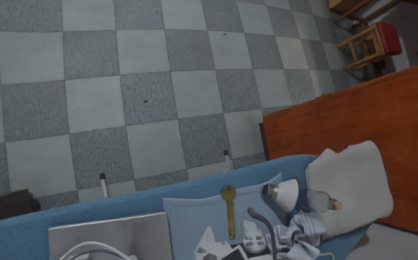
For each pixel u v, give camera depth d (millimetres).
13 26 939
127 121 1099
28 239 239
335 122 825
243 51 1446
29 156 897
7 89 896
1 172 847
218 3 1432
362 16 2002
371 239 621
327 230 389
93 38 1082
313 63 1714
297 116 1034
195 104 1257
